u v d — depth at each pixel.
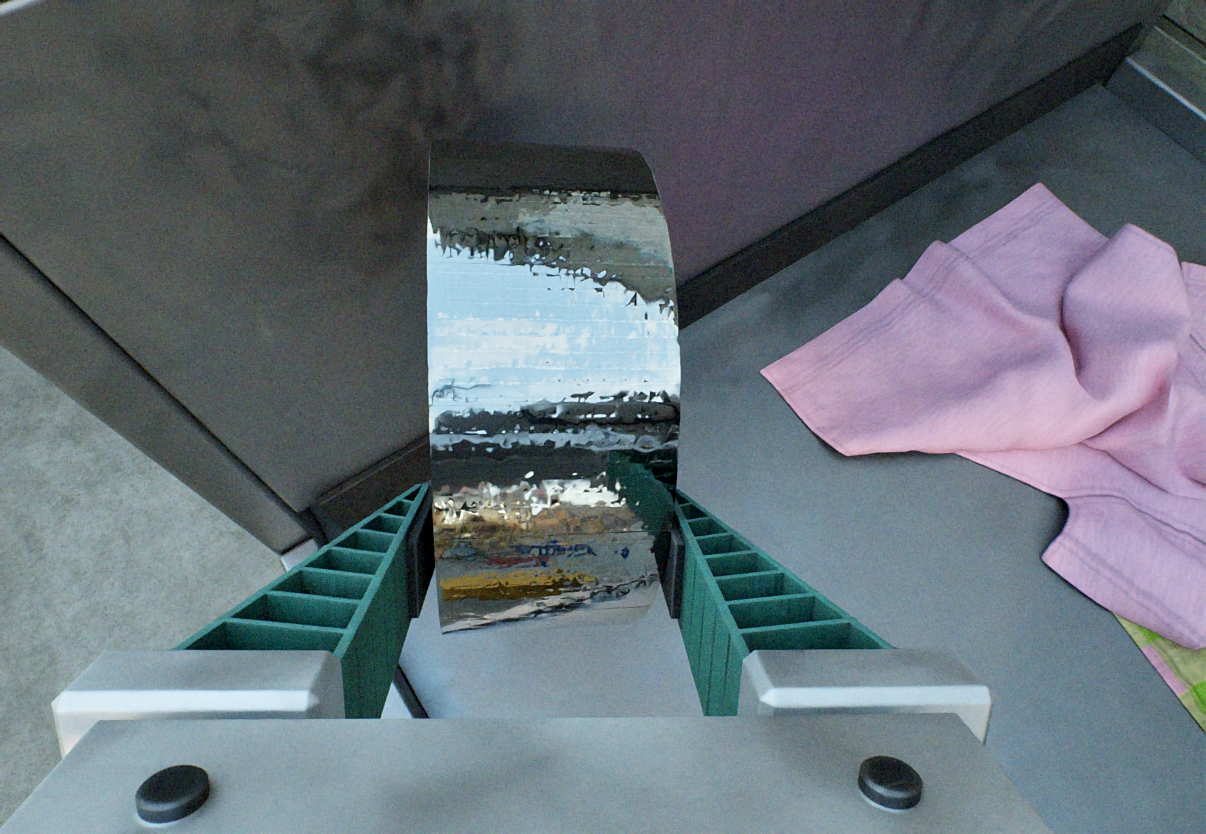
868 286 0.443
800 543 0.380
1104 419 0.376
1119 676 0.356
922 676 0.101
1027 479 0.393
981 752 0.084
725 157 0.314
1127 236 0.413
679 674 0.354
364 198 0.220
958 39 0.351
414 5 0.183
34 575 1.235
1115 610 0.365
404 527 0.155
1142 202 0.472
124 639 1.196
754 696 0.100
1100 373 0.380
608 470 0.153
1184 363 0.404
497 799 0.074
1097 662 0.358
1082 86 0.482
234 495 0.296
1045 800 0.334
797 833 0.072
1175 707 0.351
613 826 0.072
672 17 0.236
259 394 0.259
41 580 1.232
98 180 0.171
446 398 0.144
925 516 0.387
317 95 0.187
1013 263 0.449
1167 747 0.344
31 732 1.139
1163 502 0.388
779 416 0.408
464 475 0.148
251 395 0.257
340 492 0.334
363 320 0.261
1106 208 0.470
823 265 0.449
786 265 0.427
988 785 0.079
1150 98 0.493
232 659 0.098
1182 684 0.354
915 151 0.420
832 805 0.075
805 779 0.079
